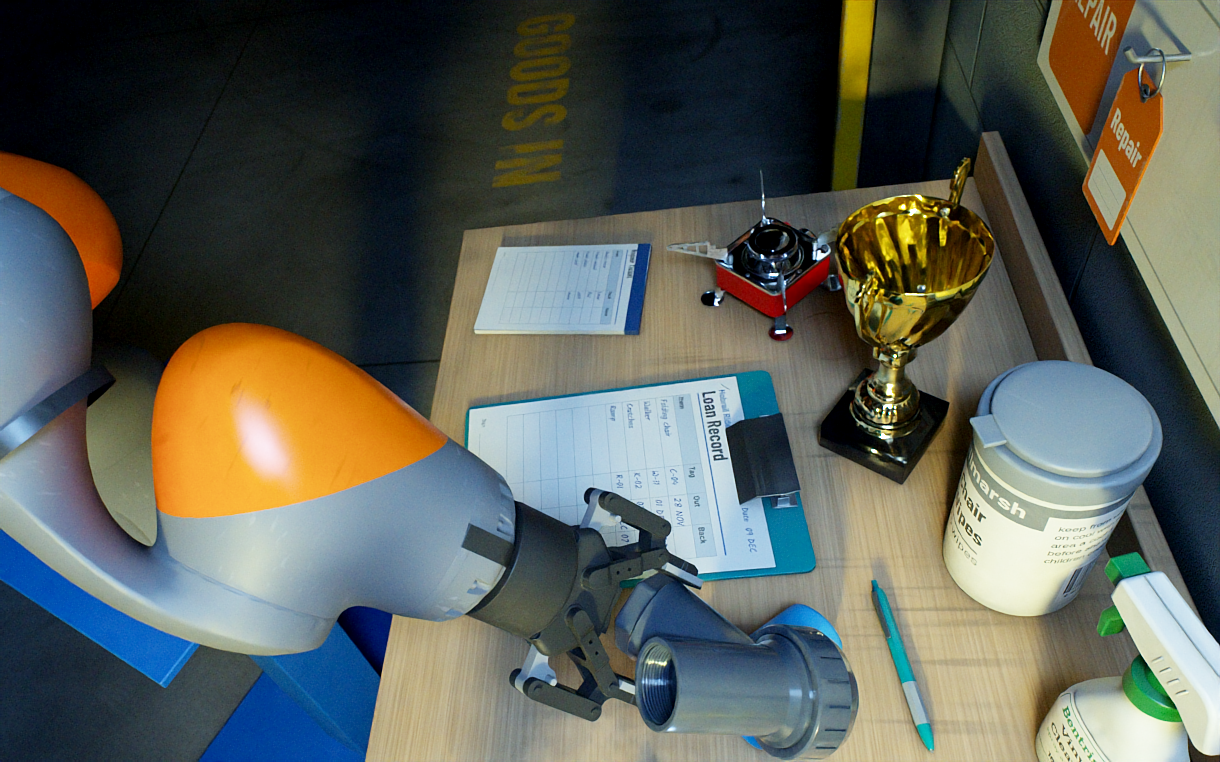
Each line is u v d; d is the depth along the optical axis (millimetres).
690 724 561
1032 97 935
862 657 734
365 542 455
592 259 1087
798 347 947
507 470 915
